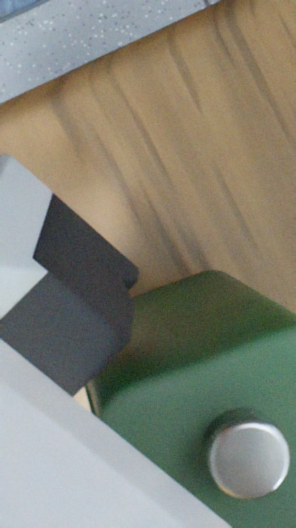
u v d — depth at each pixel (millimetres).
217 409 93
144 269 137
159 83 138
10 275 90
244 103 139
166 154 138
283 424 94
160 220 137
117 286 103
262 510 93
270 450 89
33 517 51
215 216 138
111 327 96
